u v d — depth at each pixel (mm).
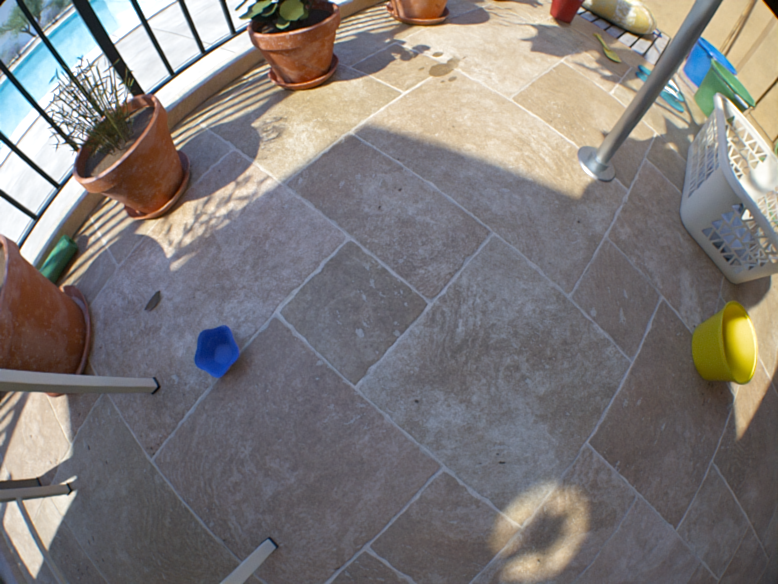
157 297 635
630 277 648
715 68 627
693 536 495
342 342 616
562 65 832
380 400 593
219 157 723
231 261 655
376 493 555
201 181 707
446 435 578
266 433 578
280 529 537
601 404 585
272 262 653
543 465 561
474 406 589
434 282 642
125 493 539
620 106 794
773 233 396
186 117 769
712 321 540
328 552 527
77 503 523
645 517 522
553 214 680
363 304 632
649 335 616
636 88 834
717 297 640
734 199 465
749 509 488
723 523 491
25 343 394
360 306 631
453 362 607
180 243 668
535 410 585
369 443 575
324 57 697
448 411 587
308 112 751
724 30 662
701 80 853
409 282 642
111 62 454
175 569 504
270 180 700
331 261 652
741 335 530
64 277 658
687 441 557
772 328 617
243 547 525
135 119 528
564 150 728
